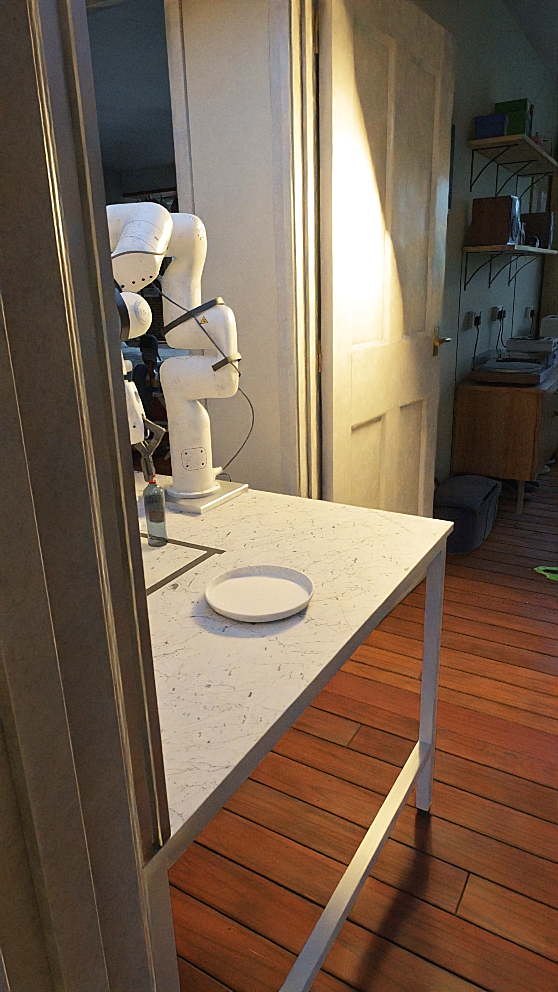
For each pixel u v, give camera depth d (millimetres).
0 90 275
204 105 1661
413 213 2125
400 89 1892
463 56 2825
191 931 1276
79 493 345
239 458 1926
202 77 1641
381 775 1661
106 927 414
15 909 345
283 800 1591
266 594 1025
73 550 346
